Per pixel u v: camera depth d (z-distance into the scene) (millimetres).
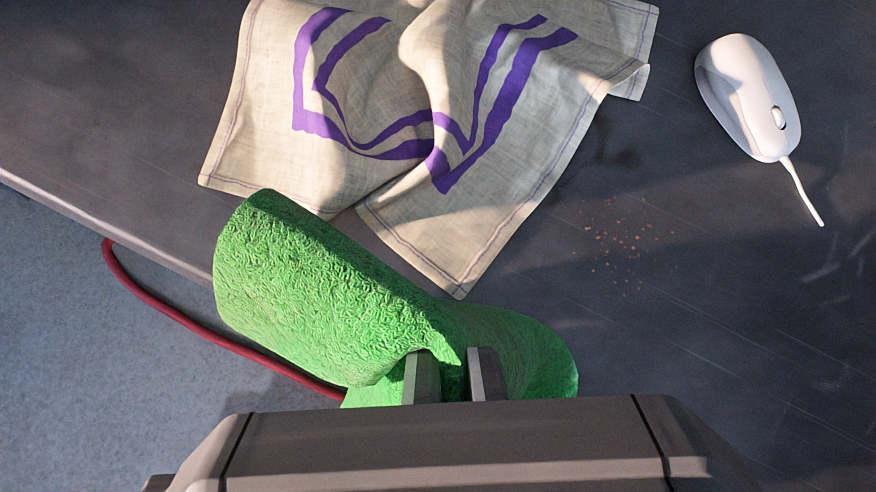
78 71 432
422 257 419
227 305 242
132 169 419
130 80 434
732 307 428
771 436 410
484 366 199
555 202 436
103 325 1233
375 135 427
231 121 431
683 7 479
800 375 421
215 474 133
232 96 435
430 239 422
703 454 131
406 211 424
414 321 206
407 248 419
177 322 1244
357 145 422
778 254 439
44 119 423
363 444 139
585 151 446
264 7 430
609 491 127
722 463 134
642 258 431
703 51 459
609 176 443
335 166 389
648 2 478
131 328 1235
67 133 422
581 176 442
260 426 148
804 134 462
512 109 447
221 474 133
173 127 428
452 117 396
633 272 429
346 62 426
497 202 431
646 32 470
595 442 136
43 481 1162
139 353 1226
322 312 219
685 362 417
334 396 1219
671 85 463
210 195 419
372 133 429
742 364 419
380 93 428
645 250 433
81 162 418
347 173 390
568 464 131
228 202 419
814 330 428
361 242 419
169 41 442
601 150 447
